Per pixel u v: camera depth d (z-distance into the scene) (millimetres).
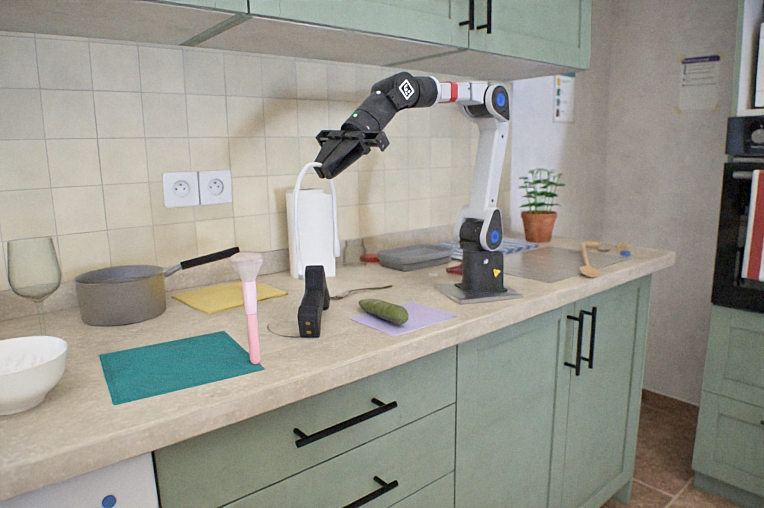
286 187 1406
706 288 2220
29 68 998
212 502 754
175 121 1196
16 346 716
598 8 2286
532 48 1474
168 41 1135
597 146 2426
